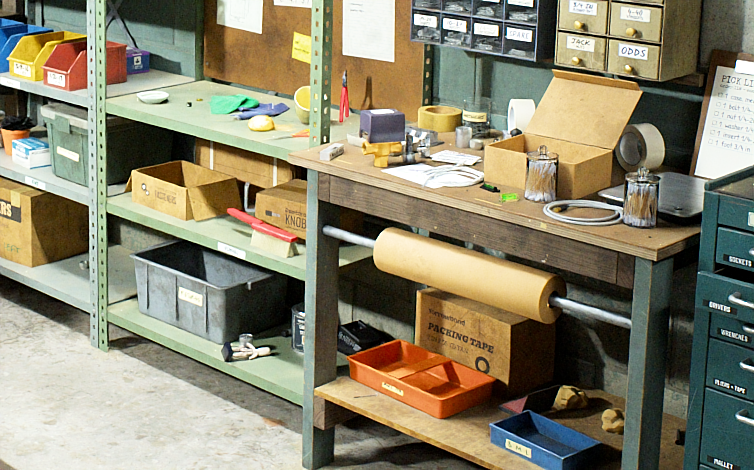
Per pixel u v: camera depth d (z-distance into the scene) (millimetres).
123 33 4925
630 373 2934
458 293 3239
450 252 3258
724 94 3262
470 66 3832
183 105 4271
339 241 3633
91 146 4399
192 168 4444
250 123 3953
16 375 4312
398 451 3806
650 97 3438
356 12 4090
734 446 2829
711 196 2800
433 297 3739
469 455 3287
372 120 3374
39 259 4871
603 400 3568
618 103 3306
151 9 4812
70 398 4147
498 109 3780
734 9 3247
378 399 3582
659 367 2947
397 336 4157
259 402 4113
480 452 3295
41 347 4525
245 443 3857
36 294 4997
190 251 4575
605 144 3251
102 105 4330
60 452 3812
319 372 3656
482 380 3589
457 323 3686
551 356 3670
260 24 4394
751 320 2694
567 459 3171
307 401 3674
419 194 3249
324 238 3591
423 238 3340
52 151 4646
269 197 4024
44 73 4565
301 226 3960
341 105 4041
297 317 4096
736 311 2714
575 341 3691
